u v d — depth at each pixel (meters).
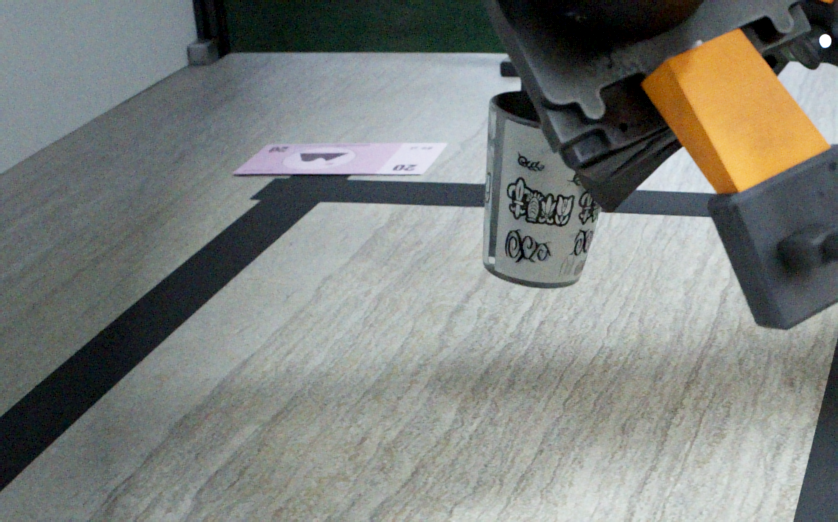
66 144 0.964
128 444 0.586
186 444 0.585
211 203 0.843
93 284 0.738
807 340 0.662
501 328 0.678
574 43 0.363
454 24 2.209
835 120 0.961
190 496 0.549
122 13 1.035
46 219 0.830
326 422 0.600
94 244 0.790
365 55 1.146
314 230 0.797
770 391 0.619
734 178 0.347
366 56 1.142
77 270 0.757
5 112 0.909
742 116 0.352
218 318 0.695
